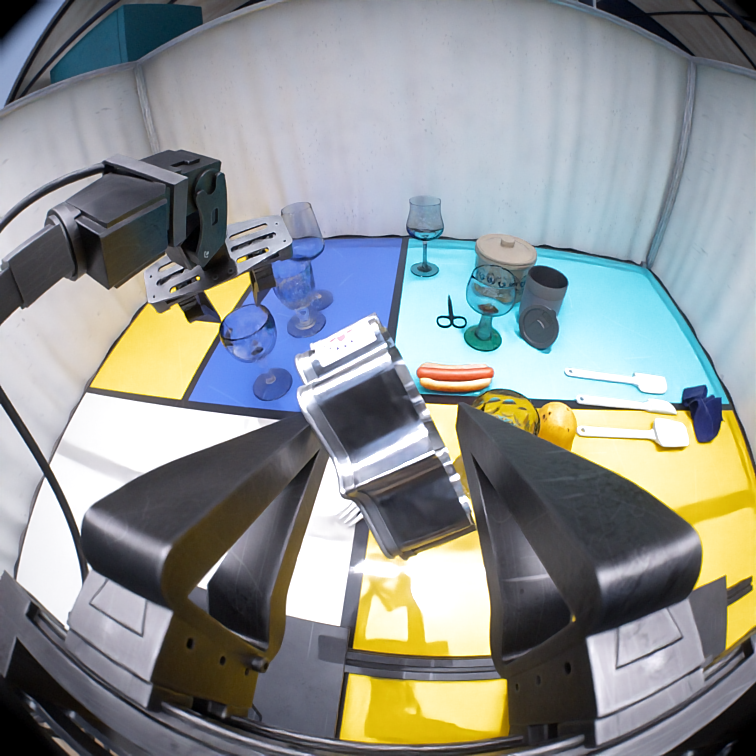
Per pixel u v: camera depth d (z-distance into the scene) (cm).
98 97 37.7
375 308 70.3
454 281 75.7
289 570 6.8
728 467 37.5
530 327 60.0
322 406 8.1
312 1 38.7
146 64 44.5
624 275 78.3
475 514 8.0
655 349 58.6
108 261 10.9
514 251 63.4
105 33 33.9
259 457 6.0
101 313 65.2
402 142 71.2
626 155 59.5
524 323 60.8
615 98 47.6
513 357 59.2
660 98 41.3
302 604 34.1
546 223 83.0
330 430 8.2
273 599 5.9
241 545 6.7
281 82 58.0
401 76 56.9
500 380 55.8
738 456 38.2
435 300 71.1
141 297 80.5
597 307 68.3
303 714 21.5
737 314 44.5
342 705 24.7
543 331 58.2
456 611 32.8
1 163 18.6
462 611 32.7
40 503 39.0
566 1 28.3
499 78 53.0
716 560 27.5
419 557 38.0
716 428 42.0
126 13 31.0
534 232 84.8
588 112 54.1
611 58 38.4
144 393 58.4
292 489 7.9
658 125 48.2
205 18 105.4
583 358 58.1
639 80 40.1
